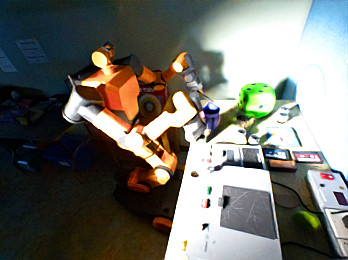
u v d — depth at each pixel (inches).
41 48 62.14
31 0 51.52
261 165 27.23
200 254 17.35
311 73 35.16
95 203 67.21
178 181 60.29
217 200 21.30
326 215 21.09
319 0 33.97
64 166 80.68
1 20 58.62
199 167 28.97
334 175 24.28
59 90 74.52
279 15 39.60
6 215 69.25
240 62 48.51
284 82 49.15
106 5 47.30
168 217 51.50
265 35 42.83
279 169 27.69
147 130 29.03
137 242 54.35
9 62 70.73
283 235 21.46
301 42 40.68
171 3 43.26
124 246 54.05
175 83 58.12
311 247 20.14
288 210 23.55
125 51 54.91
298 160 28.71
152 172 53.37
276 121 37.38
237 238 17.91
